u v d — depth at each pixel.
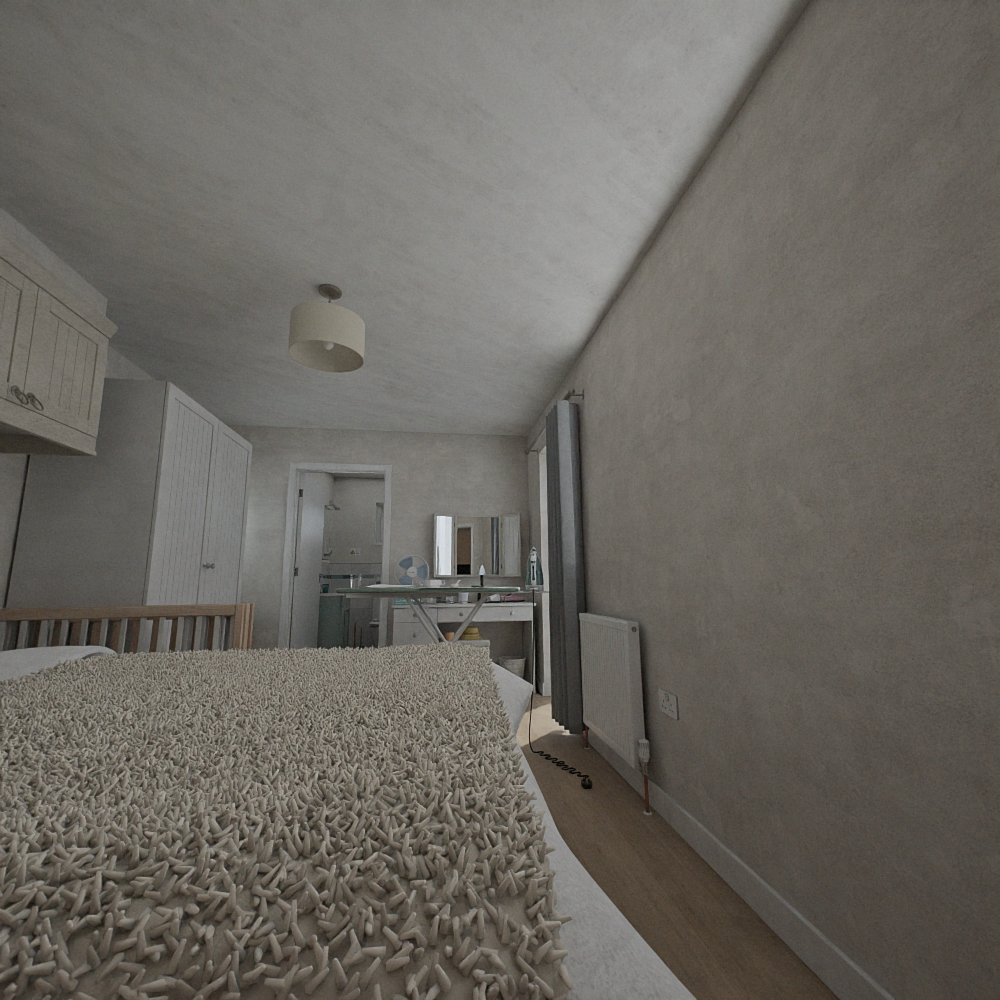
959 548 0.893
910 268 0.993
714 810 1.630
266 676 1.319
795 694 1.276
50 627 2.238
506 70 1.435
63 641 2.193
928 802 0.946
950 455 0.910
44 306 2.009
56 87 1.497
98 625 2.319
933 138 0.960
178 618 2.271
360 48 1.378
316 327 2.254
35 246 2.110
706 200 1.732
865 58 1.116
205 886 0.382
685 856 1.688
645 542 2.164
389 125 1.599
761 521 1.410
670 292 1.977
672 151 1.704
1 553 2.321
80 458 2.477
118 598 2.401
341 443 4.647
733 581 1.535
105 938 0.333
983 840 0.858
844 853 1.131
